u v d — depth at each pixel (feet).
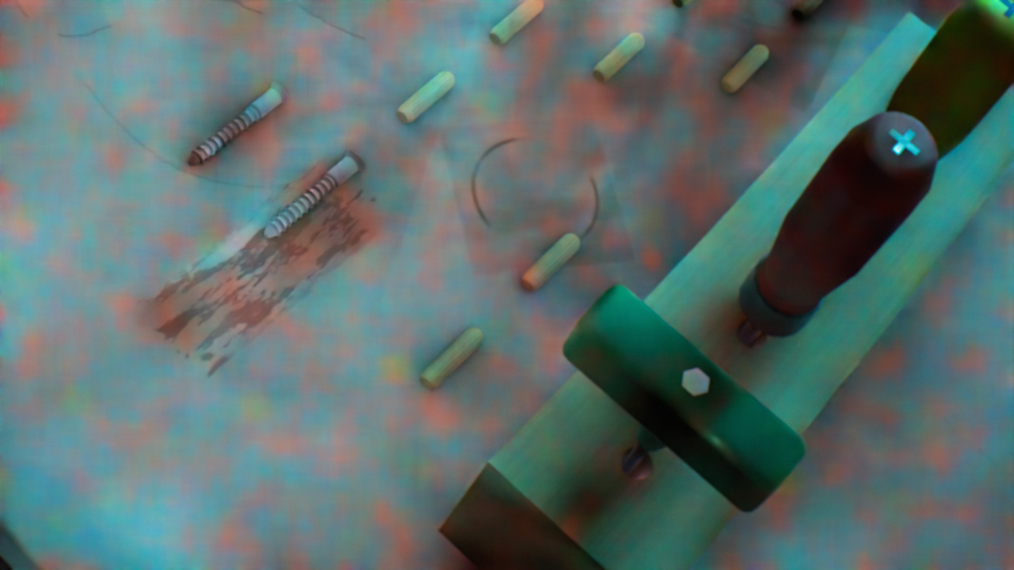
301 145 2.154
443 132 2.191
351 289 2.038
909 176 1.450
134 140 2.130
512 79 2.255
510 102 2.232
